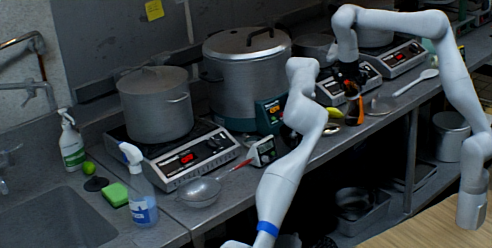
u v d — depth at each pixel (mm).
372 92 2406
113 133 2062
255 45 2054
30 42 1926
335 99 2266
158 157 1877
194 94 2469
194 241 1743
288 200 1351
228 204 1762
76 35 2045
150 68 1948
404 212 2662
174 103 1906
